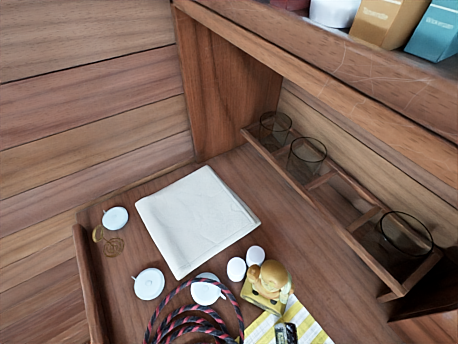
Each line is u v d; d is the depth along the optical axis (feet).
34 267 1.718
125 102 1.234
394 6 0.464
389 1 0.468
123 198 1.628
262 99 1.720
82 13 0.897
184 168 1.810
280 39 0.540
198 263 1.321
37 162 1.197
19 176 1.196
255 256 1.257
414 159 0.386
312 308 1.182
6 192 1.217
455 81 0.311
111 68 1.084
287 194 1.648
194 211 1.544
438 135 0.349
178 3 0.943
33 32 0.859
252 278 0.974
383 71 0.373
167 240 1.387
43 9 0.832
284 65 0.564
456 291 0.903
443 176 0.359
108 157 1.412
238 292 1.234
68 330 2.776
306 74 0.515
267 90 1.682
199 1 0.792
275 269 0.937
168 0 1.021
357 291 1.233
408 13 0.487
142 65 1.151
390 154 1.213
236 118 1.710
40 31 0.868
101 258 1.352
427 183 1.109
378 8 0.489
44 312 2.213
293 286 0.989
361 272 1.296
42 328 2.403
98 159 1.383
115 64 1.081
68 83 1.031
